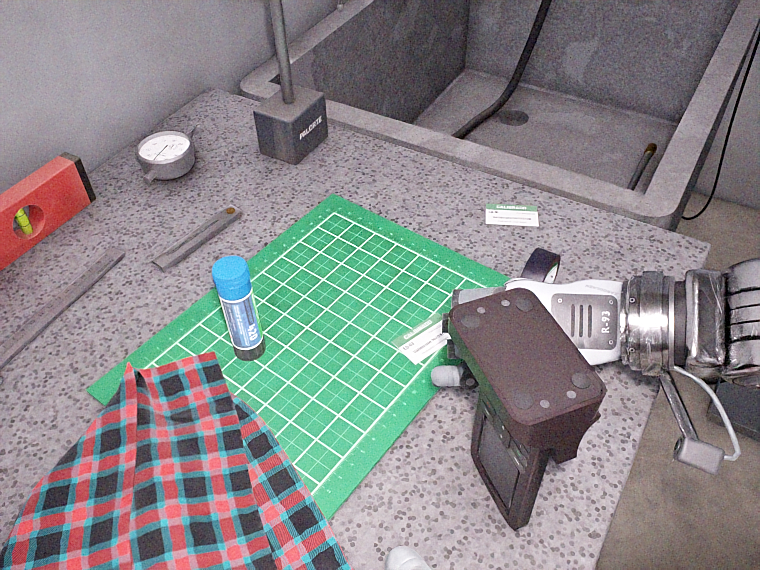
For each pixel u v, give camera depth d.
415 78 1.288
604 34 1.289
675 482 1.416
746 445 1.471
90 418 0.518
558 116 1.359
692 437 0.433
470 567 0.434
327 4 1.016
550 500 0.464
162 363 0.549
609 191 0.721
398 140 0.798
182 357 0.553
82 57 0.680
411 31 1.205
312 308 0.586
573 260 0.623
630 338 0.409
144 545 0.422
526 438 0.333
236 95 0.835
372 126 0.816
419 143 0.790
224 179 0.719
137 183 0.718
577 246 0.635
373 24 1.081
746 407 1.532
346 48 1.036
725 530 1.343
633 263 0.618
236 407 0.515
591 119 1.349
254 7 0.877
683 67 1.254
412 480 0.476
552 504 0.462
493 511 0.459
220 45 0.847
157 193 0.706
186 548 0.427
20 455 0.498
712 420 1.504
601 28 1.284
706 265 1.848
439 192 0.695
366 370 0.539
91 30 0.678
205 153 0.752
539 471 0.389
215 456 0.480
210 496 0.457
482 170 0.763
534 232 0.650
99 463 0.469
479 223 0.661
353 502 0.466
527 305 0.376
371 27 1.079
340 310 0.584
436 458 0.488
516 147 1.290
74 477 0.463
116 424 0.483
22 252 0.644
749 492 1.397
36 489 0.459
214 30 0.829
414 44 1.233
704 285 0.403
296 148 0.718
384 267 0.619
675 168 0.745
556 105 1.387
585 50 1.327
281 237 0.650
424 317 0.576
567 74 1.378
